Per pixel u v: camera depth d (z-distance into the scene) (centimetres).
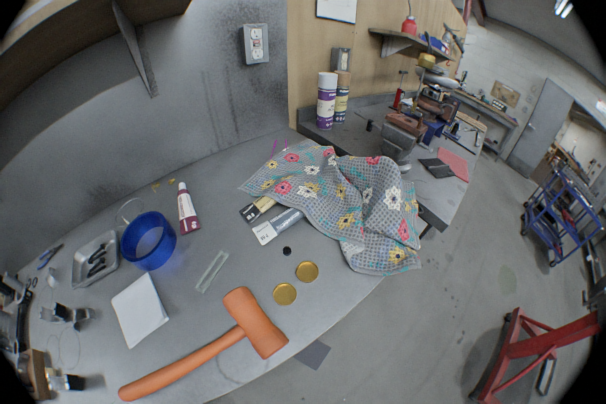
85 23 7.6
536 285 77.9
